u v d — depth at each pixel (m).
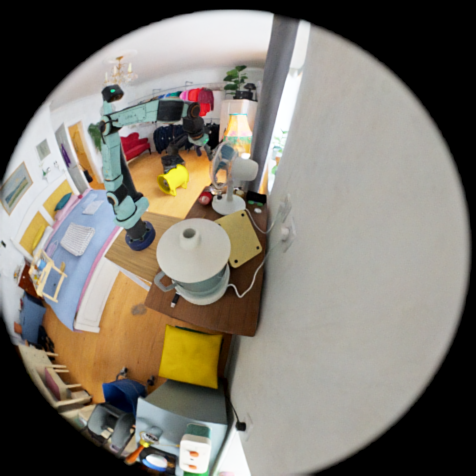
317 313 0.171
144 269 0.538
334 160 0.172
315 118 0.218
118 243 0.594
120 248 0.579
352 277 0.121
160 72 0.980
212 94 1.901
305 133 0.302
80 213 1.007
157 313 1.106
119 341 0.856
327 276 0.174
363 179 0.108
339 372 0.077
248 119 1.858
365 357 0.058
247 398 0.267
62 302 0.469
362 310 0.090
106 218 1.010
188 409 0.288
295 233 0.338
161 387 0.402
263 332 0.391
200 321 0.413
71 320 0.493
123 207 0.418
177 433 0.150
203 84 1.690
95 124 1.180
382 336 0.052
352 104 0.073
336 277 0.152
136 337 0.931
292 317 0.247
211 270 0.261
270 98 0.367
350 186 0.137
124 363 0.739
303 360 0.152
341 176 0.157
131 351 0.836
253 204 0.762
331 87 0.097
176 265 0.254
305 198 0.304
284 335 0.251
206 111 2.276
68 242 0.737
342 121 0.118
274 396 0.162
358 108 0.066
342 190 0.157
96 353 0.678
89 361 0.576
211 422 0.221
